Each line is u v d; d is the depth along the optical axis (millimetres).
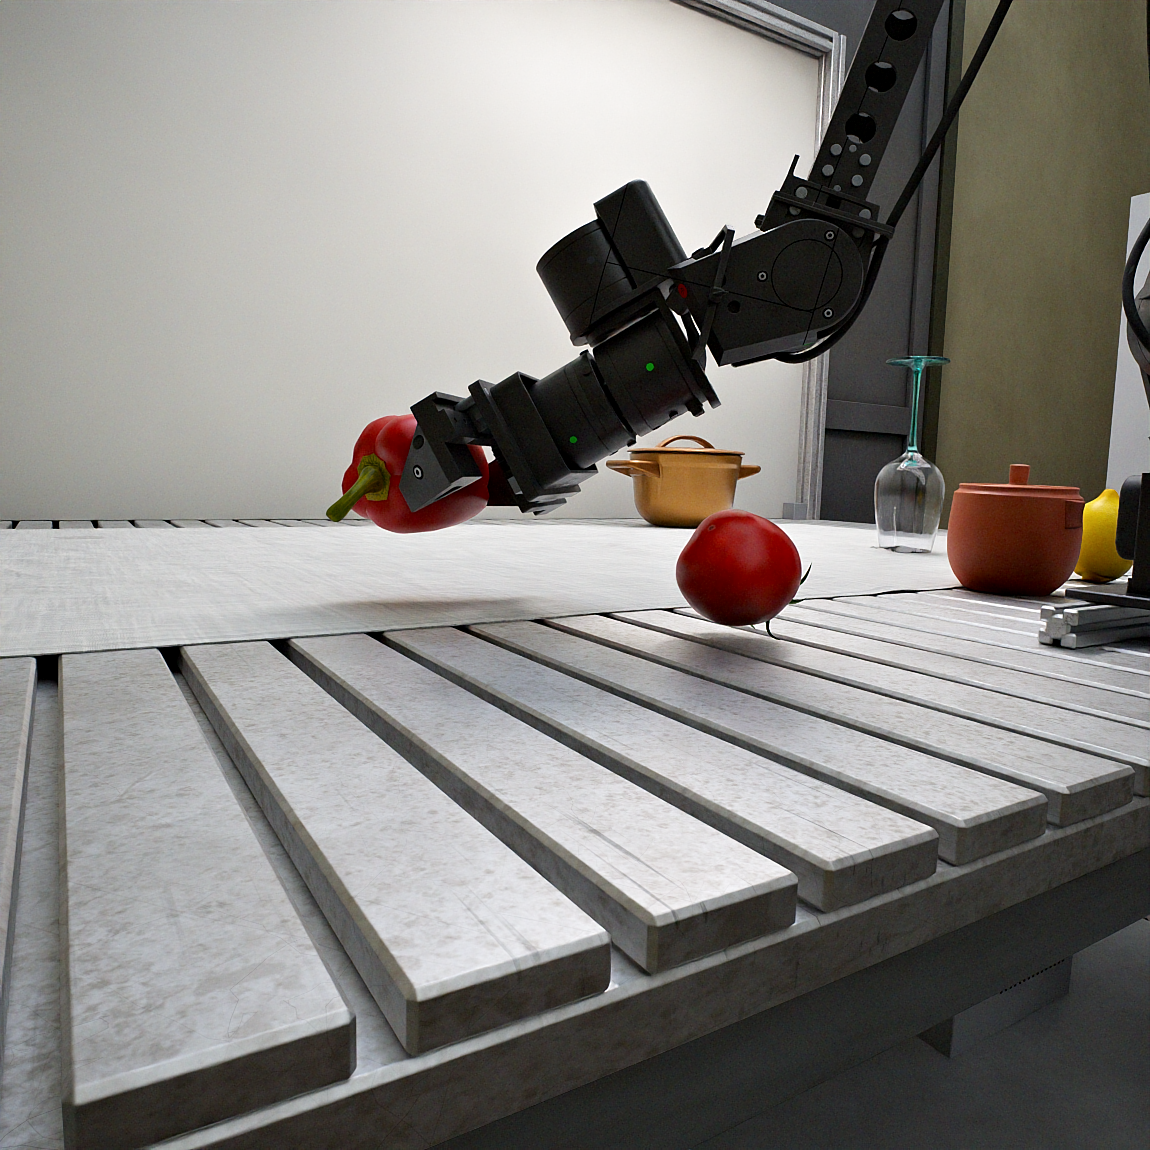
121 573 615
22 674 320
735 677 351
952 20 2093
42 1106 121
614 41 1533
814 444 1854
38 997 146
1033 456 2563
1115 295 2712
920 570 807
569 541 1023
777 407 1838
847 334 2045
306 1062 123
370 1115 130
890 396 2150
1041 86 2392
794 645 423
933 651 425
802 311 423
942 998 226
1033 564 624
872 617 519
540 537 1078
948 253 2177
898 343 2145
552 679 338
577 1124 165
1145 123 2703
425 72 1359
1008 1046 1012
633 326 462
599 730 272
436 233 1399
